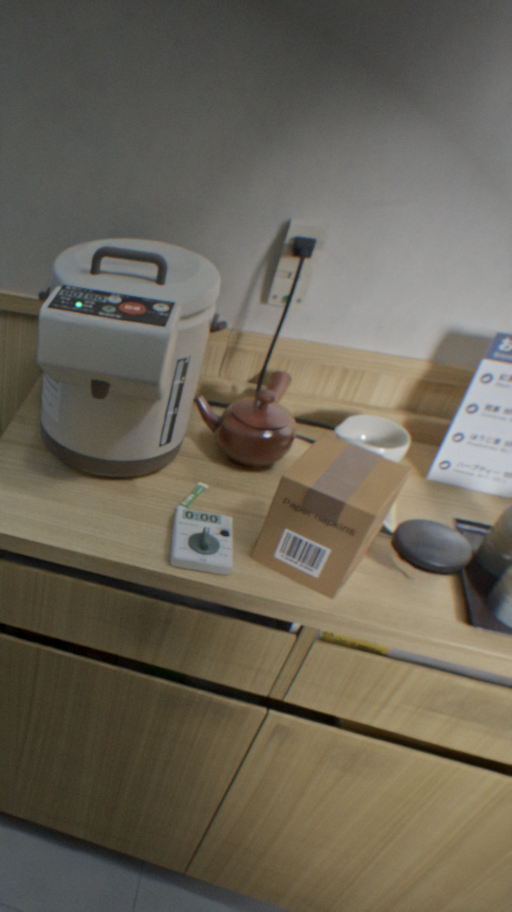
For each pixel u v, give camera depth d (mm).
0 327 1200
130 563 854
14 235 1088
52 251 1084
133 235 1028
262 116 882
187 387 902
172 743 1077
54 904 1380
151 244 903
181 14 843
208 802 1152
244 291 1028
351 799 1019
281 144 894
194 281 822
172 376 868
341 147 875
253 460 973
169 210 990
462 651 772
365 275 960
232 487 971
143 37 870
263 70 851
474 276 918
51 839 1477
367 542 788
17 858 1446
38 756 1239
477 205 868
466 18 763
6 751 1265
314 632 831
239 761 1049
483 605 808
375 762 948
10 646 1052
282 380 1044
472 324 956
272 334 1055
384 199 896
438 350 992
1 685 1130
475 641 773
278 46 832
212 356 1108
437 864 1053
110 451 936
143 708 1043
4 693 1142
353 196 905
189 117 909
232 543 858
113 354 757
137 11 855
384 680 844
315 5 797
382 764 946
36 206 1048
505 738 840
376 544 889
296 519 791
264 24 823
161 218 1000
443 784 931
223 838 1211
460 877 1055
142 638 941
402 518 928
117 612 924
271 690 924
